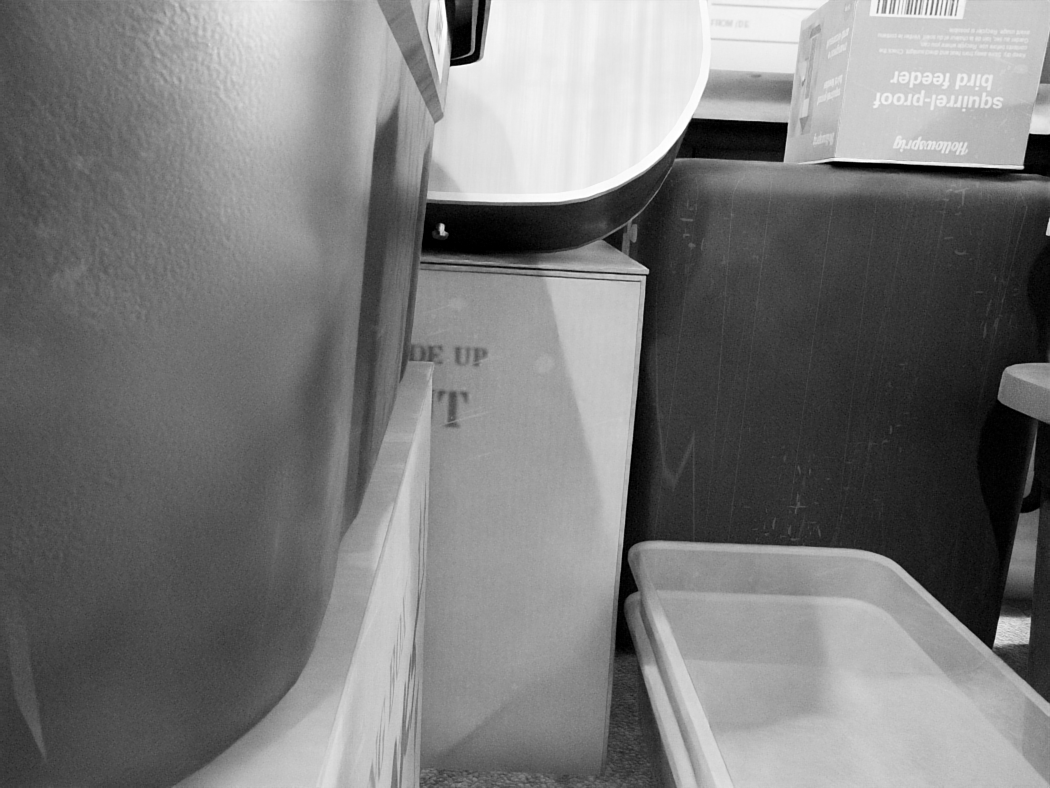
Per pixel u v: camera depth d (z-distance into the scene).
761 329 0.836
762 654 0.921
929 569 0.895
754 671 0.930
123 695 0.154
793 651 0.918
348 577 0.275
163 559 0.151
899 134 0.807
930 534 0.886
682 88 0.654
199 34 0.129
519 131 0.645
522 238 0.708
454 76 0.652
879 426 0.859
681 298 0.829
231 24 0.133
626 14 0.664
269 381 0.160
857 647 0.917
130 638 0.151
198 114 0.133
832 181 0.807
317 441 0.183
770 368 0.845
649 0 0.667
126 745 0.158
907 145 0.809
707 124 1.624
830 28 0.854
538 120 0.647
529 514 0.696
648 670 0.919
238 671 0.174
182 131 0.131
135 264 0.132
